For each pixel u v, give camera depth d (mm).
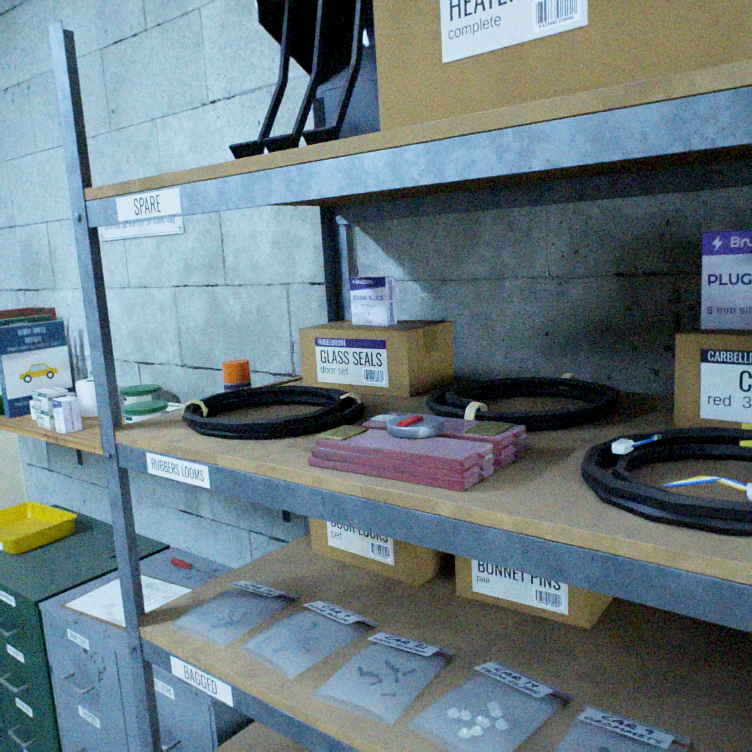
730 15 603
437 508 750
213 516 2056
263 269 1746
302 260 1657
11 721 2152
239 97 1697
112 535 2309
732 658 1011
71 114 1056
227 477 971
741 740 848
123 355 2211
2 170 2501
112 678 1681
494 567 1186
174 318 2012
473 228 1360
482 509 715
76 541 2277
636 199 1161
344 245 1548
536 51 720
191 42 1770
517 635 1103
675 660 1014
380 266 1516
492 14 743
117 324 2202
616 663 1016
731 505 607
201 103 1786
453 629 1132
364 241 1532
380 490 797
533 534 682
